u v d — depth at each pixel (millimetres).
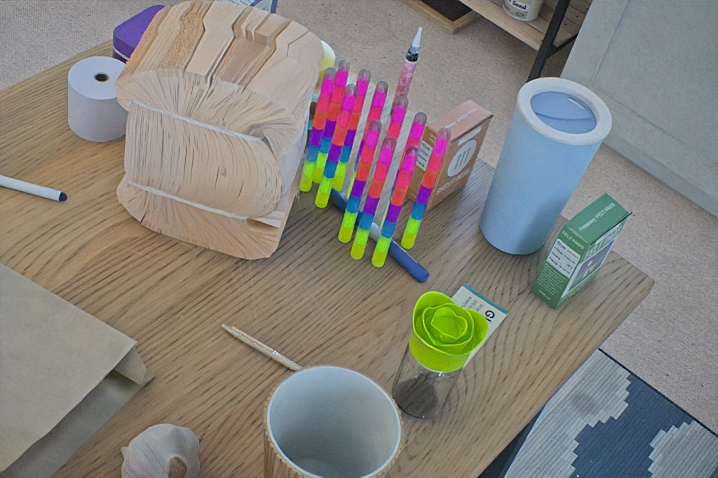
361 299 1009
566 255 1001
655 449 1887
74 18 2402
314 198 1088
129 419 876
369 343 976
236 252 1011
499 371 982
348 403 832
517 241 1068
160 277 982
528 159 991
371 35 2568
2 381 854
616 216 1008
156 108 909
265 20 929
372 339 979
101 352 883
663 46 2174
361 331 983
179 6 947
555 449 1847
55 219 1006
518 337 1014
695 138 2228
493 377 976
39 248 979
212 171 945
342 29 2562
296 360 947
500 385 971
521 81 2555
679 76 2183
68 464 839
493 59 2594
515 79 2556
